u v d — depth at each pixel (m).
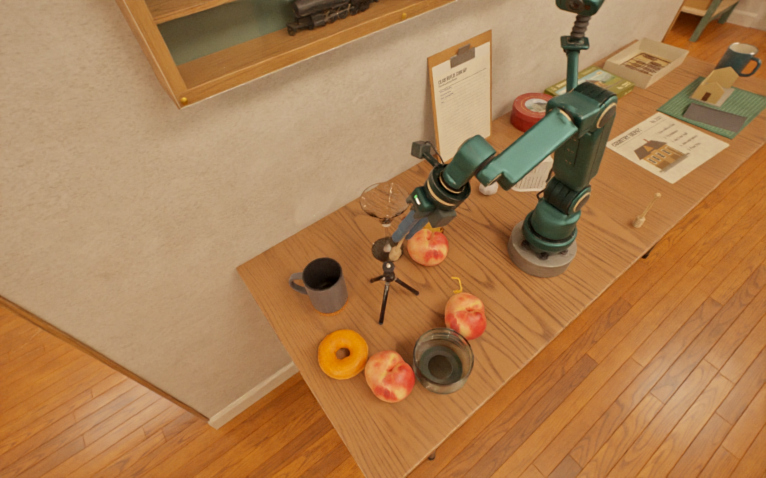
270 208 0.910
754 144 1.108
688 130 1.165
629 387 1.417
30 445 1.412
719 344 1.500
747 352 1.476
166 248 0.797
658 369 1.452
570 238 0.807
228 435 1.391
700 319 1.568
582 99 0.535
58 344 1.663
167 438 1.396
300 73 0.740
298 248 0.962
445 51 0.940
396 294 0.863
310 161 0.897
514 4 0.995
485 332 0.793
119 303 0.808
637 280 1.703
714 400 1.375
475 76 1.037
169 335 0.962
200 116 0.671
